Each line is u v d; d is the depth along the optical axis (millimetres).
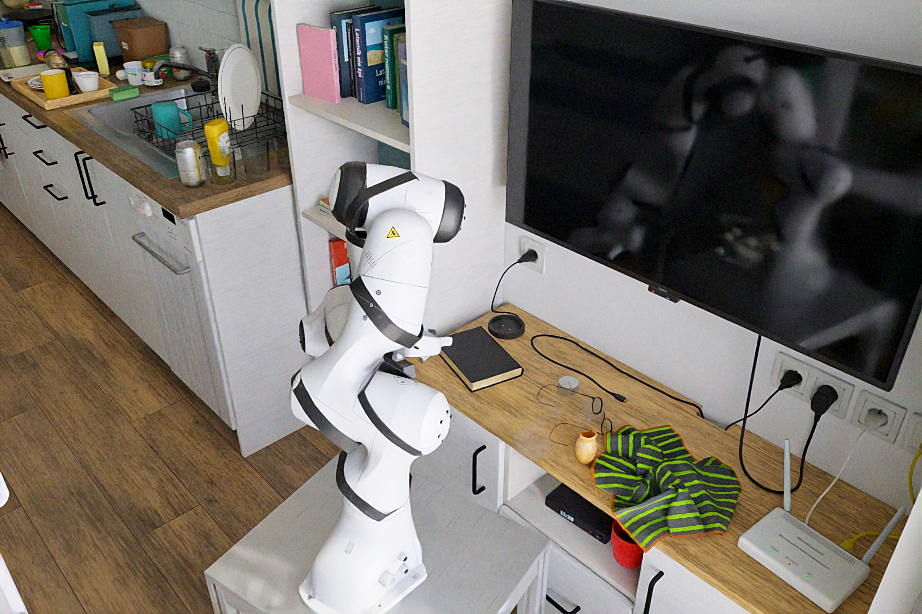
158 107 2335
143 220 2350
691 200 1449
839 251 1274
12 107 3079
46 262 3630
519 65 1643
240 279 2233
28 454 2529
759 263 1391
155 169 2222
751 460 1610
